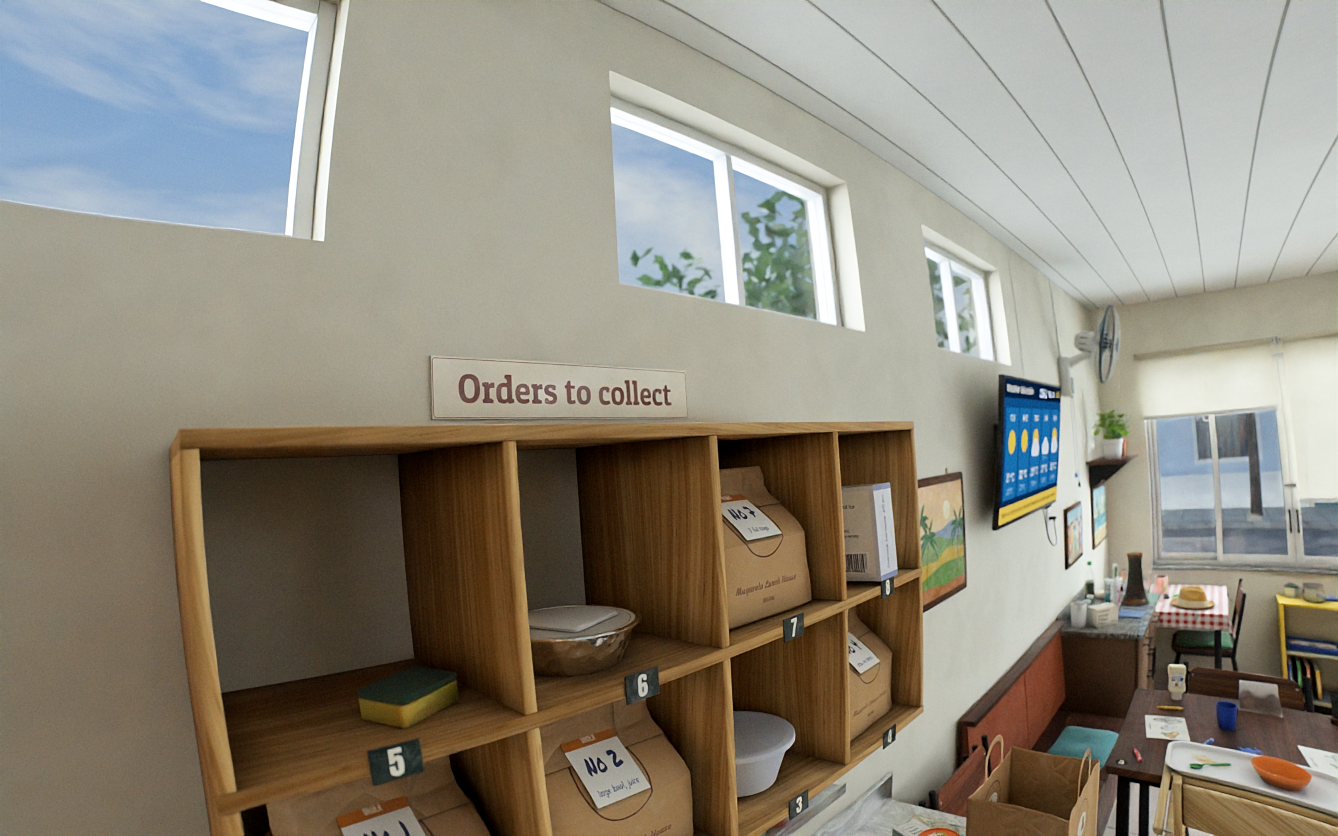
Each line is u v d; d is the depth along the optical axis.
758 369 1.378
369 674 0.734
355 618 0.765
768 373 1.401
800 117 1.617
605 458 0.975
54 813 0.515
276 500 0.711
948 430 2.080
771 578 0.952
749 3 1.172
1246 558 3.611
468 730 0.567
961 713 2.057
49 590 0.529
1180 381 3.884
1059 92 1.462
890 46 1.318
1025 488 2.387
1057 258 3.049
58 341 0.550
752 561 0.928
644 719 0.849
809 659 1.056
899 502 1.249
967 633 2.108
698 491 0.838
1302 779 1.504
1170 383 3.937
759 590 0.932
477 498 0.661
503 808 0.651
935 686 1.904
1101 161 1.866
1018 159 1.902
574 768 0.740
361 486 0.790
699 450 0.837
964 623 2.091
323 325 0.769
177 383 0.637
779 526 0.993
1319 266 3.122
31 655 0.514
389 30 0.842
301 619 0.716
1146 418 4.067
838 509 1.022
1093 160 1.863
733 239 1.482
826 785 0.953
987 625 2.258
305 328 0.752
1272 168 1.844
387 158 0.840
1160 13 1.115
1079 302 4.122
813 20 1.230
